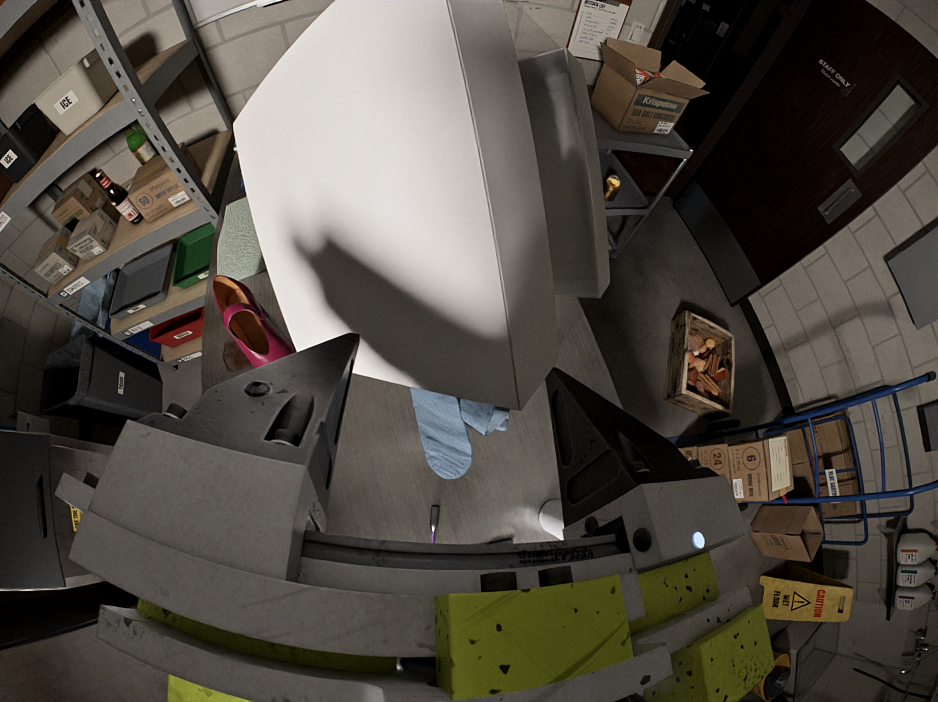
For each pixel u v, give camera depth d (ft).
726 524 0.212
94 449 2.259
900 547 1.590
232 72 1.997
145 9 0.806
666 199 6.831
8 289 1.715
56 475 1.521
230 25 1.510
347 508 1.448
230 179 2.155
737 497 3.066
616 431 0.303
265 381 0.229
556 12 2.338
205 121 2.336
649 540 0.195
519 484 1.567
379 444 1.576
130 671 1.216
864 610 2.023
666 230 6.390
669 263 6.027
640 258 5.961
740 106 3.872
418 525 1.456
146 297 3.039
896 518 2.014
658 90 2.410
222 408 0.185
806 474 4.202
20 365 2.021
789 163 3.361
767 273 4.662
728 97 10.998
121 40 0.895
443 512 1.490
